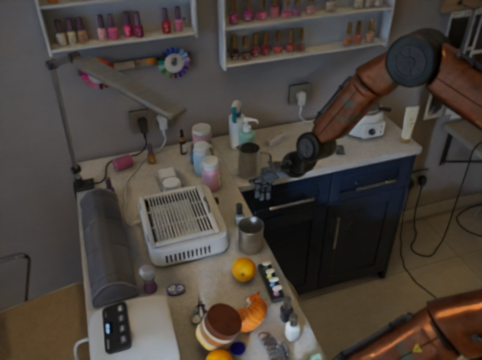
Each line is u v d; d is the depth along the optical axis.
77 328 1.506
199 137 1.732
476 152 2.077
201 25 1.600
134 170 1.682
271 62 1.766
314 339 1.144
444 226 2.549
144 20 1.519
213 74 1.719
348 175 1.769
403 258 2.369
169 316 1.101
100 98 1.636
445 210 2.632
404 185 1.904
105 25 1.490
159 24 1.541
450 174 2.482
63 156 1.719
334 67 1.868
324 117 1.015
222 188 1.606
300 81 1.855
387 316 2.099
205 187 1.499
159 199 1.469
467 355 0.589
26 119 1.596
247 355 1.112
